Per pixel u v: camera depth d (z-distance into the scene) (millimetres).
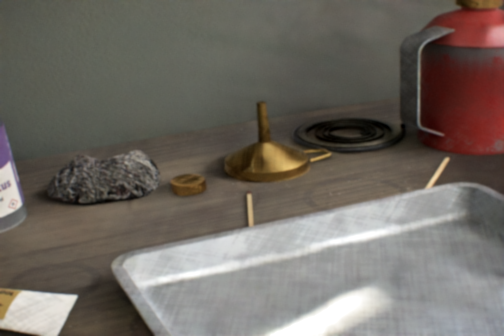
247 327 460
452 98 686
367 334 446
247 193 644
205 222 605
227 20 785
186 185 650
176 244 516
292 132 780
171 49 779
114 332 464
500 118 686
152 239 581
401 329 448
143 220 613
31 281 528
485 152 703
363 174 678
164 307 486
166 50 777
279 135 785
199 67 800
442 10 875
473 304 468
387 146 734
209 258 523
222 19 783
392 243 551
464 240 549
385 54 875
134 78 779
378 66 880
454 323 450
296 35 823
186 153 750
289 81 847
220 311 479
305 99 865
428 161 699
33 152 776
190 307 485
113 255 560
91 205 646
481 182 648
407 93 681
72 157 757
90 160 681
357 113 839
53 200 660
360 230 560
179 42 778
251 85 832
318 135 779
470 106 682
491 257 523
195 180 659
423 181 657
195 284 512
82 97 768
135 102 792
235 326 462
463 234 557
